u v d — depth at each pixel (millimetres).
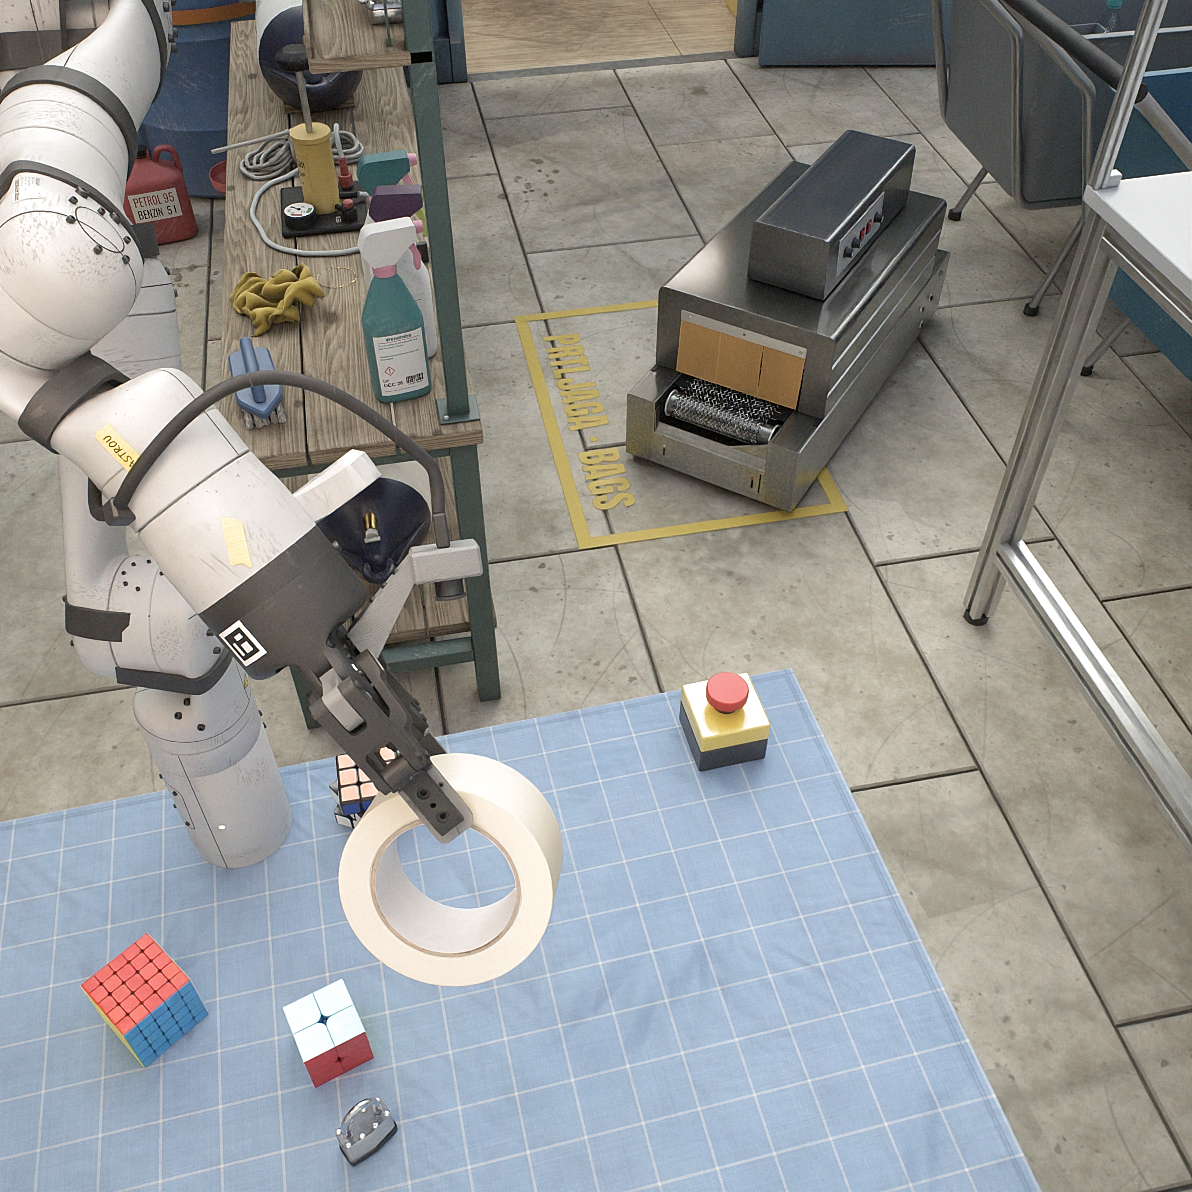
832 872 1058
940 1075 931
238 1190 876
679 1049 948
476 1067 939
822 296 2358
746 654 2217
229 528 563
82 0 722
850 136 2585
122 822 1100
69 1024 966
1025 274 3139
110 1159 892
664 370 2542
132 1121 912
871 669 2189
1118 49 2512
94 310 544
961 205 3311
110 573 859
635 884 1051
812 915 1029
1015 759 2045
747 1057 943
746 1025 961
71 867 1068
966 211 3376
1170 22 3048
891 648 2225
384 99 2422
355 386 1735
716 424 2451
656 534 2444
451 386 1643
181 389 567
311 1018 916
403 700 649
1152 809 1972
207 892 1049
